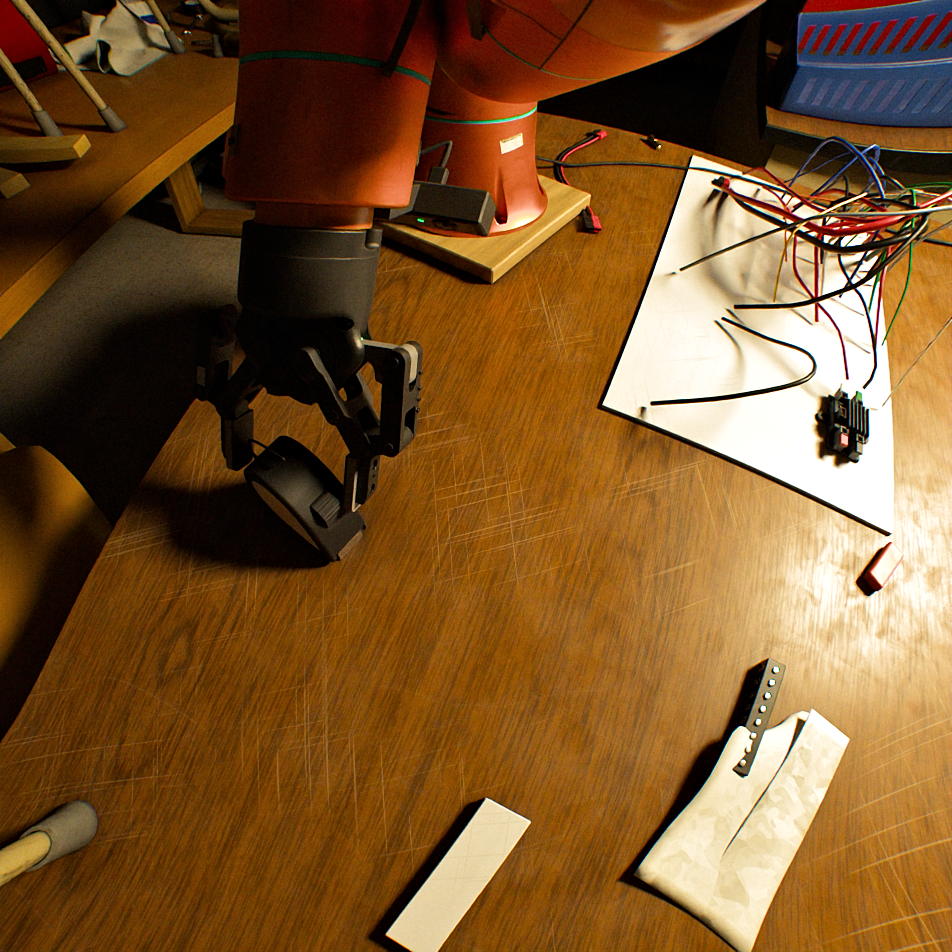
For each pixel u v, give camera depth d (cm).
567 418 42.0
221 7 103.8
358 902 26.1
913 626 32.8
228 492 39.4
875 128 70.8
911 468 39.5
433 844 28.1
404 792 29.6
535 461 40.2
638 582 35.7
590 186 58.6
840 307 49.0
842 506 37.5
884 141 68.6
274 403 43.2
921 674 31.0
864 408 39.4
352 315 27.8
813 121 72.3
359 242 25.7
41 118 73.8
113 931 24.9
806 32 87.0
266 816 28.7
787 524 37.3
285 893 26.2
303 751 30.8
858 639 32.7
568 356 45.0
